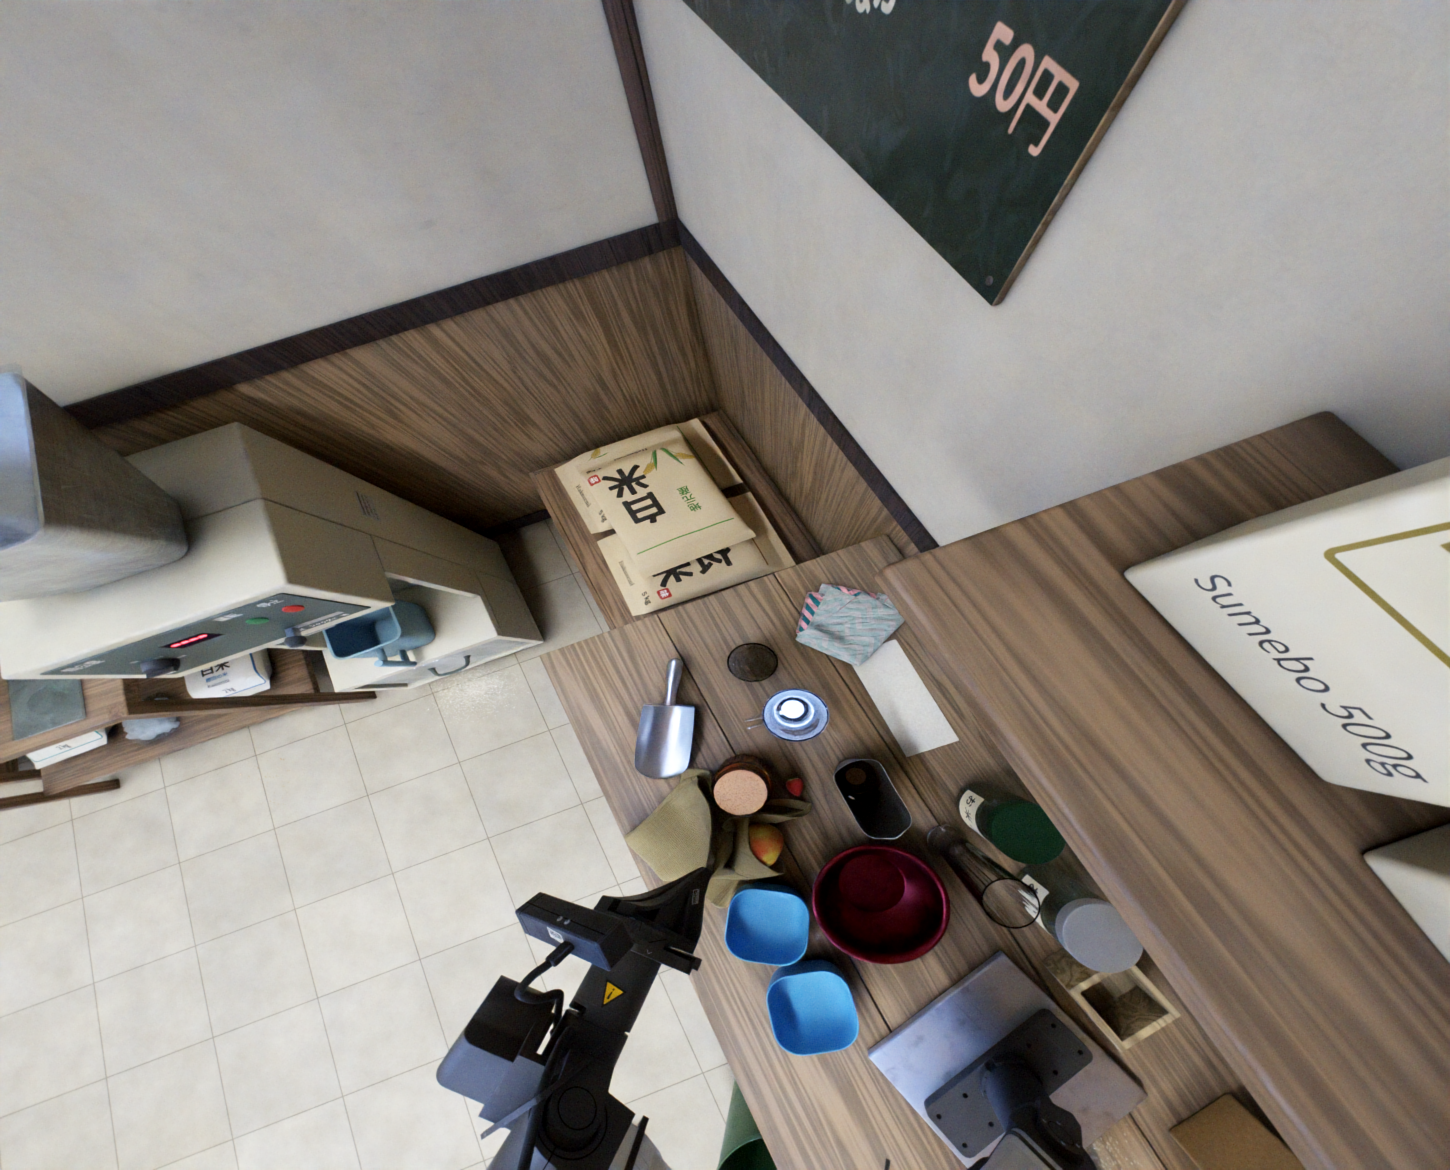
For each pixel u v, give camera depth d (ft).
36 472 1.798
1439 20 0.454
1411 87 0.486
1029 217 0.880
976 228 0.990
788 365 2.336
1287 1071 0.464
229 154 1.807
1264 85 0.569
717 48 1.478
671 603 3.705
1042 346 1.034
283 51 1.617
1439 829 0.505
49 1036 4.232
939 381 1.408
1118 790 0.543
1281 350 0.687
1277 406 0.727
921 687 2.204
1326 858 0.513
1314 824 0.523
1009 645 0.597
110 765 4.386
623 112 2.102
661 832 2.011
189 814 4.722
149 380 2.492
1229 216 0.658
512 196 2.264
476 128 1.982
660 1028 4.010
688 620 2.362
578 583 5.213
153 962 4.359
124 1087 4.092
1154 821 0.532
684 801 2.070
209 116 1.699
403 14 1.630
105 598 2.424
